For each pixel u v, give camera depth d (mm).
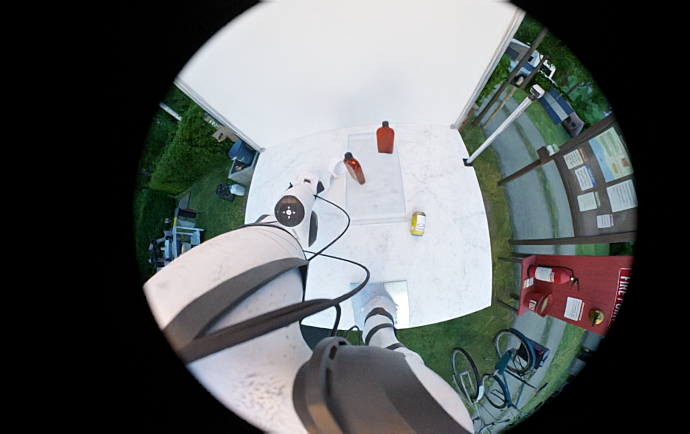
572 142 358
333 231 595
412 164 665
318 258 569
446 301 529
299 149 693
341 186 639
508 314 1118
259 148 668
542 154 654
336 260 569
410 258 573
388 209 613
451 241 588
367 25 163
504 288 1208
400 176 647
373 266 566
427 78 406
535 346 469
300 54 220
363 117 658
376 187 634
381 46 256
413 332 1124
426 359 1028
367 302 518
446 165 668
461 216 612
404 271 562
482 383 767
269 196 630
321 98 474
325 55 259
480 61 255
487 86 801
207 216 1369
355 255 575
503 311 1136
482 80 339
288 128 607
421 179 648
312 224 293
